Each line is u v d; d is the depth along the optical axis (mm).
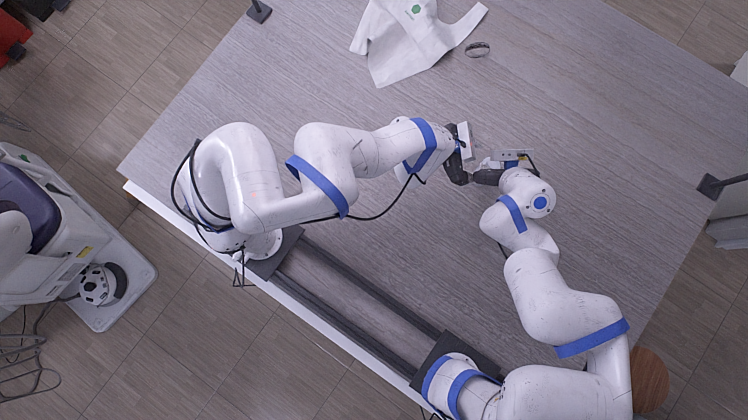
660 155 1242
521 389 549
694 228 1206
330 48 1298
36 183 1555
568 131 1254
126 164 1239
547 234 835
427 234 1205
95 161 2170
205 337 2027
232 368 2004
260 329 2033
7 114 2212
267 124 1259
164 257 2090
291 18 1315
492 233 821
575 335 582
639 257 1193
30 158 2065
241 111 1266
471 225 1209
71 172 2161
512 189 837
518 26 1310
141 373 2001
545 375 561
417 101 1270
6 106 2219
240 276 2074
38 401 1981
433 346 1155
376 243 1201
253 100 1271
